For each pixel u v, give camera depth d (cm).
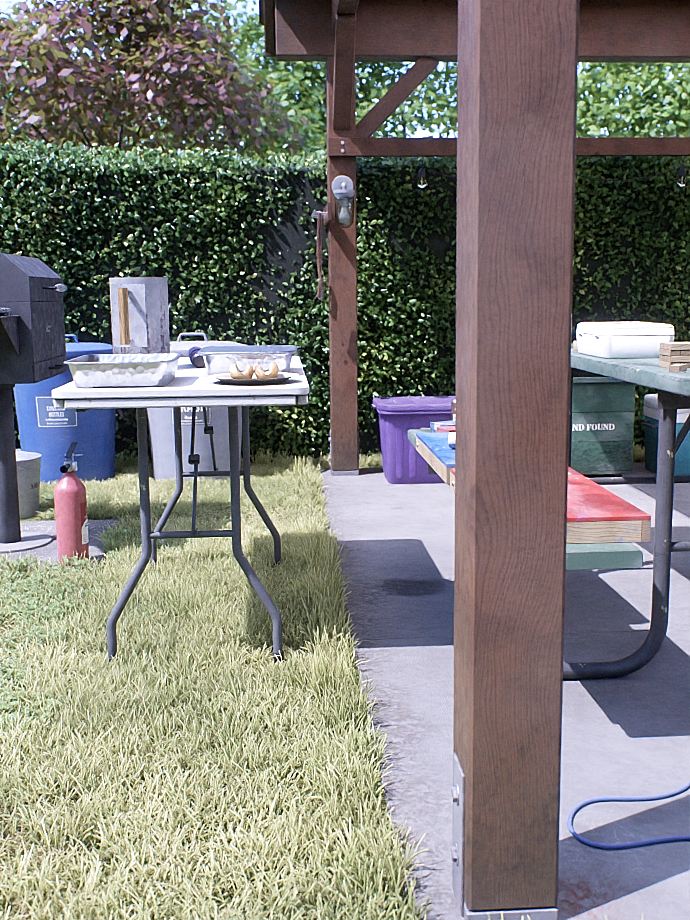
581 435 510.1
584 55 514.3
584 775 204.1
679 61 527.7
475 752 151.0
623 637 284.8
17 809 188.4
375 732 225.0
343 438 536.9
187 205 556.2
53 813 183.5
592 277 578.9
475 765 151.3
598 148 518.2
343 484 515.7
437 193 567.3
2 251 551.3
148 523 262.0
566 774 204.6
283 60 516.0
